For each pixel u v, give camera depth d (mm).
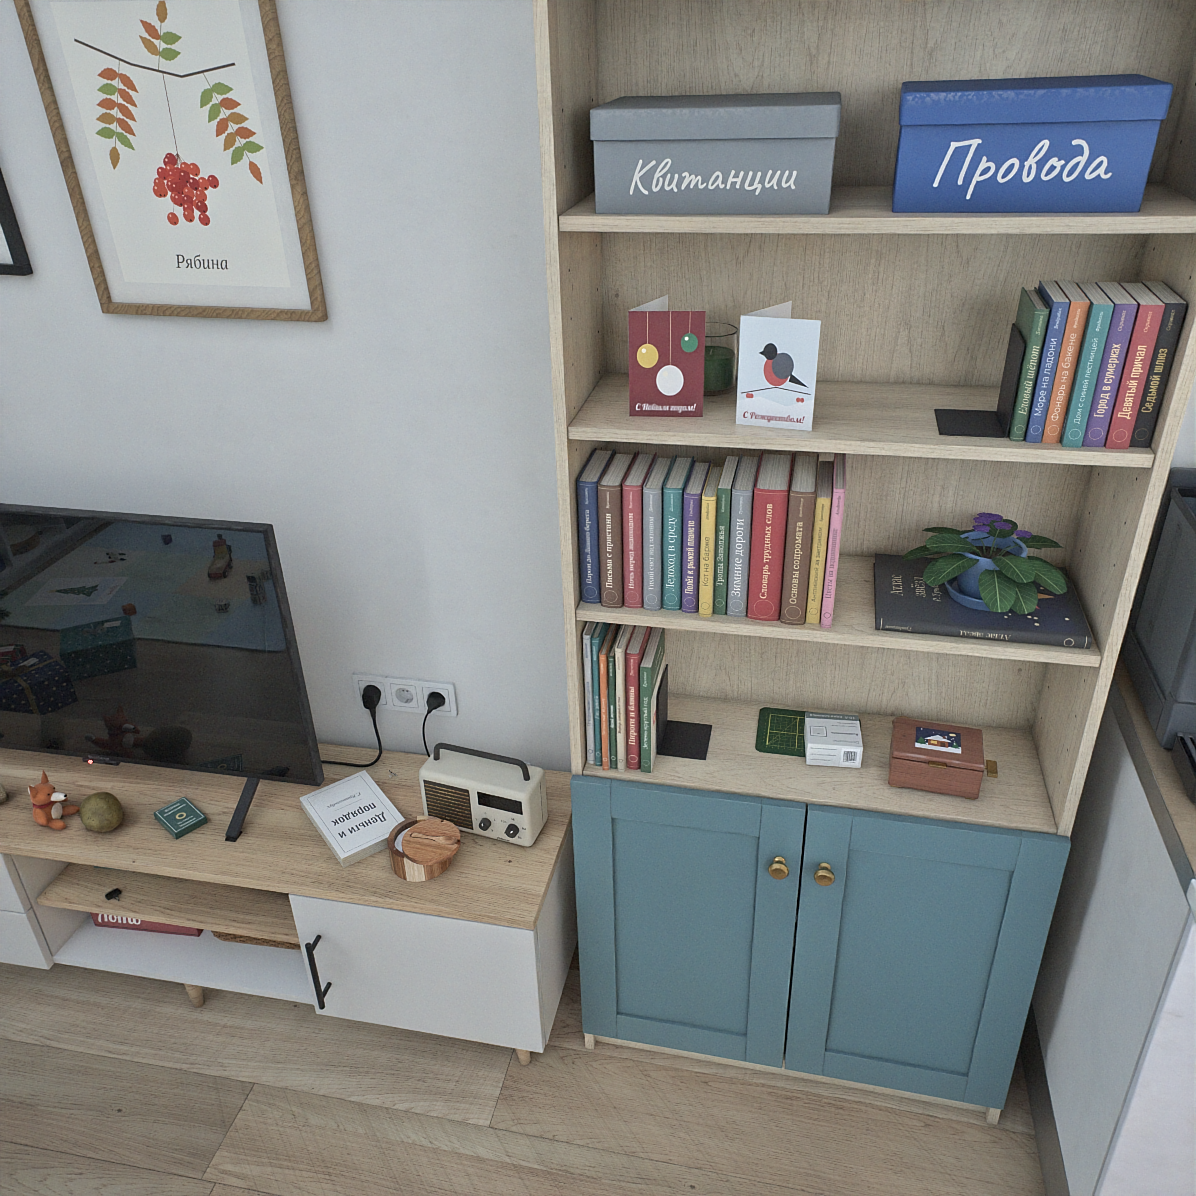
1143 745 1467
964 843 1596
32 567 1856
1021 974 1702
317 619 2069
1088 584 1515
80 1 1565
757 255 1501
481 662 2033
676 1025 1955
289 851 1917
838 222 1218
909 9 1317
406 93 1536
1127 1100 1443
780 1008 1868
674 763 1736
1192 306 1195
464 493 1851
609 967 1915
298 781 1984
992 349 1496
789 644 1813
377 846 1904
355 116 1568
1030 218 1173
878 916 1719
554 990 1967
